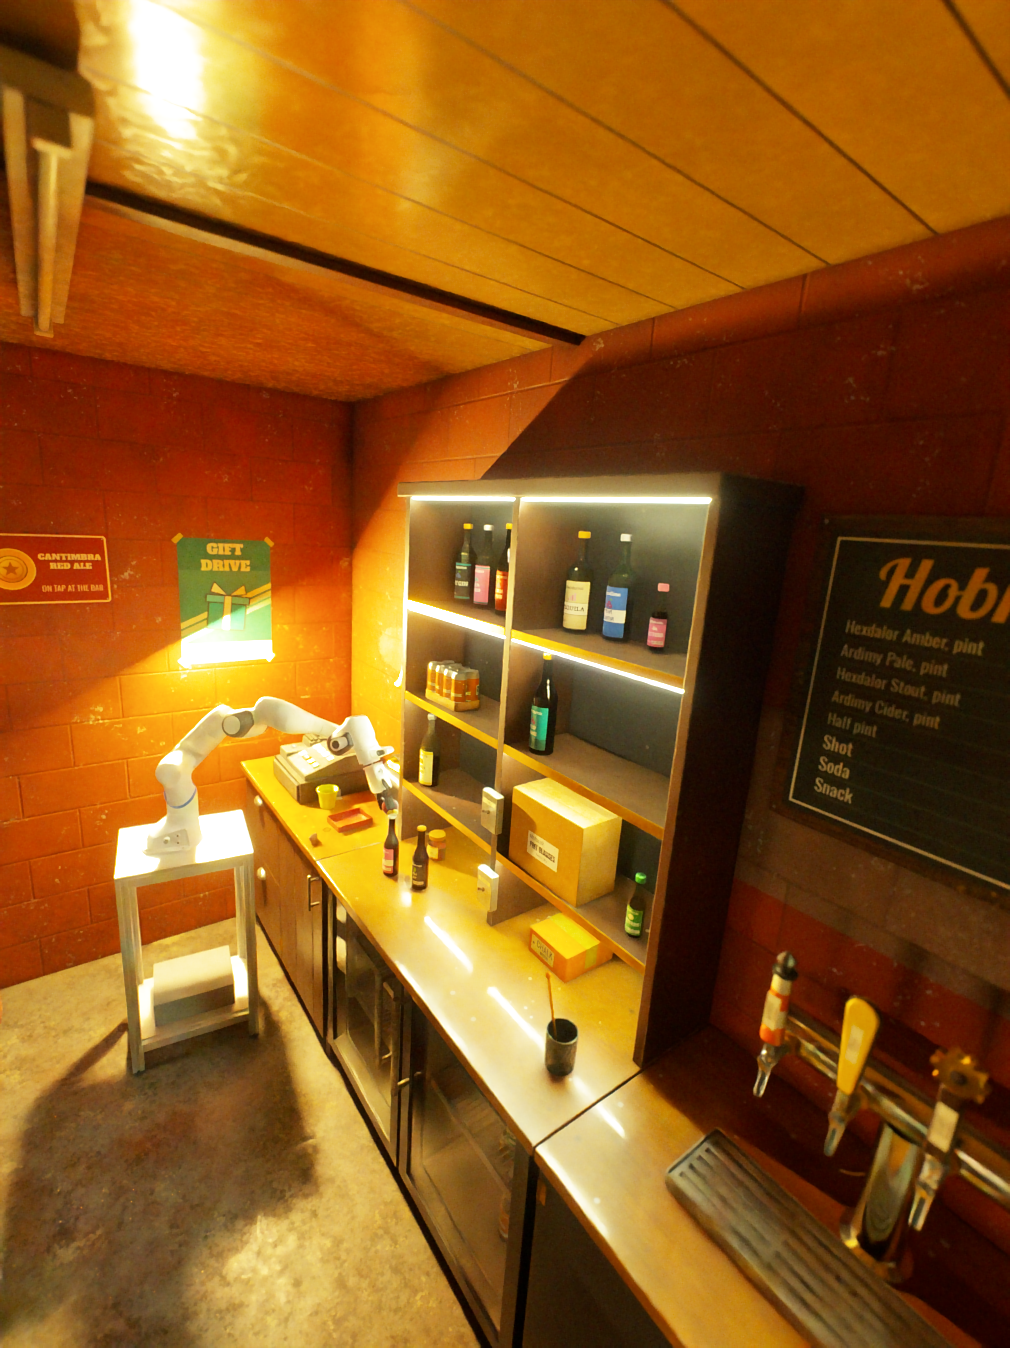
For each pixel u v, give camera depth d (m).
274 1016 2.731
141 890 3.050
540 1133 1.325
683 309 1.531
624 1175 1.250
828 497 1.291
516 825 1.850
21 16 0.730
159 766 2.270
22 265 1.334
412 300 1.533
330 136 0.924
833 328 1.254
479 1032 1.578
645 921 1.634
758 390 1.393
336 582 3.288
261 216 1.190
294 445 3.005
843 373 1.246
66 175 0.949
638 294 1.461
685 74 0.755
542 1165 1.275
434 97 0.824
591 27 0.693
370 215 1.159
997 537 1.051
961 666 1.110
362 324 1.823
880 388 1.194
